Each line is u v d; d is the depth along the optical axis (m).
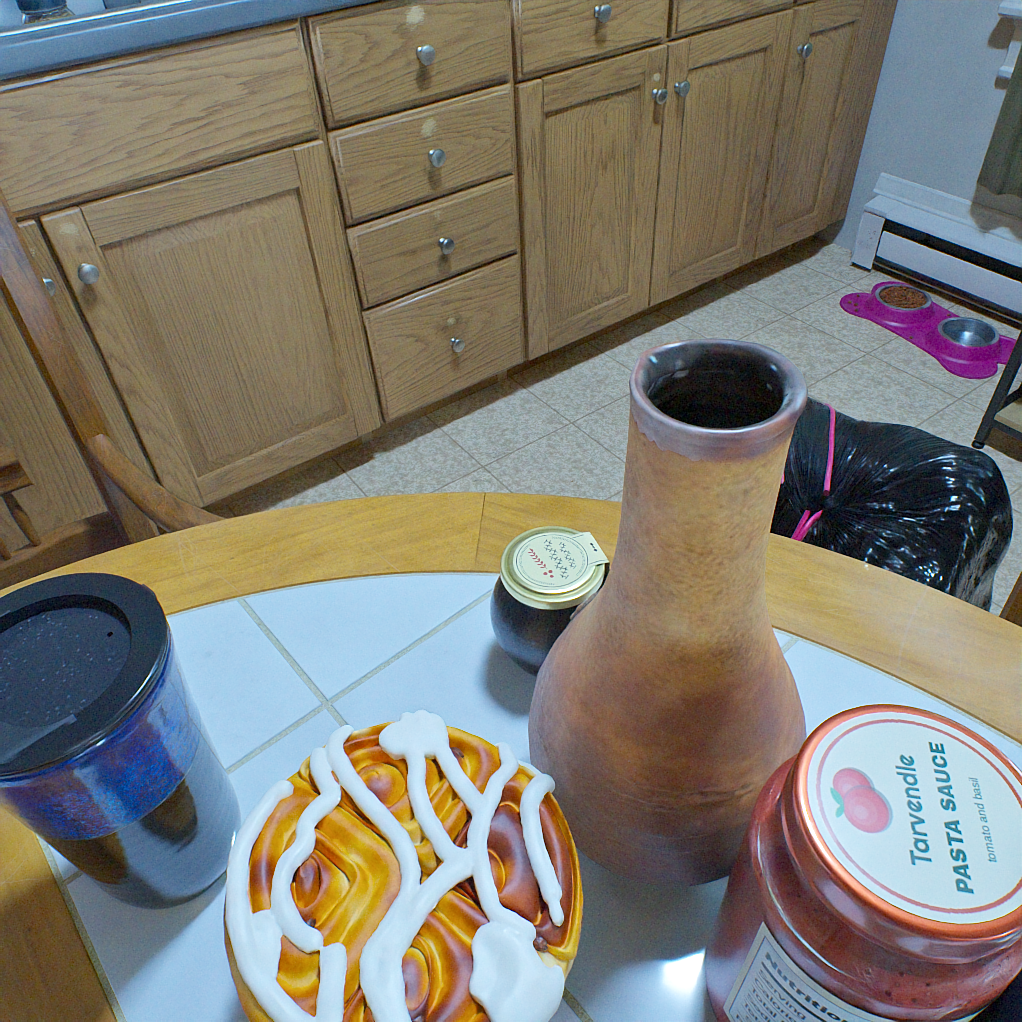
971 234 2.067
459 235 1.583
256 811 0.296
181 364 1.392
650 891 0.381
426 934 0.275
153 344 1.349
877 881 0.220
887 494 1.172
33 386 1.268
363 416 1.686
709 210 1.973
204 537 0.570
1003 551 1.197
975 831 0.228
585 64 1.559
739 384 0.267
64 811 0.295
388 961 0.262
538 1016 0.256
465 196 1.547
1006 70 1.866
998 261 2.064
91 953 0.375
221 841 0.375
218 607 0.523
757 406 0.266
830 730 0.254
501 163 1.550
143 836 0.328
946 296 2.209
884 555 1.138
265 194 1.318
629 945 0.364
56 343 0.733
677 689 0.300
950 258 2.105
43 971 0.369
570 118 1.592
